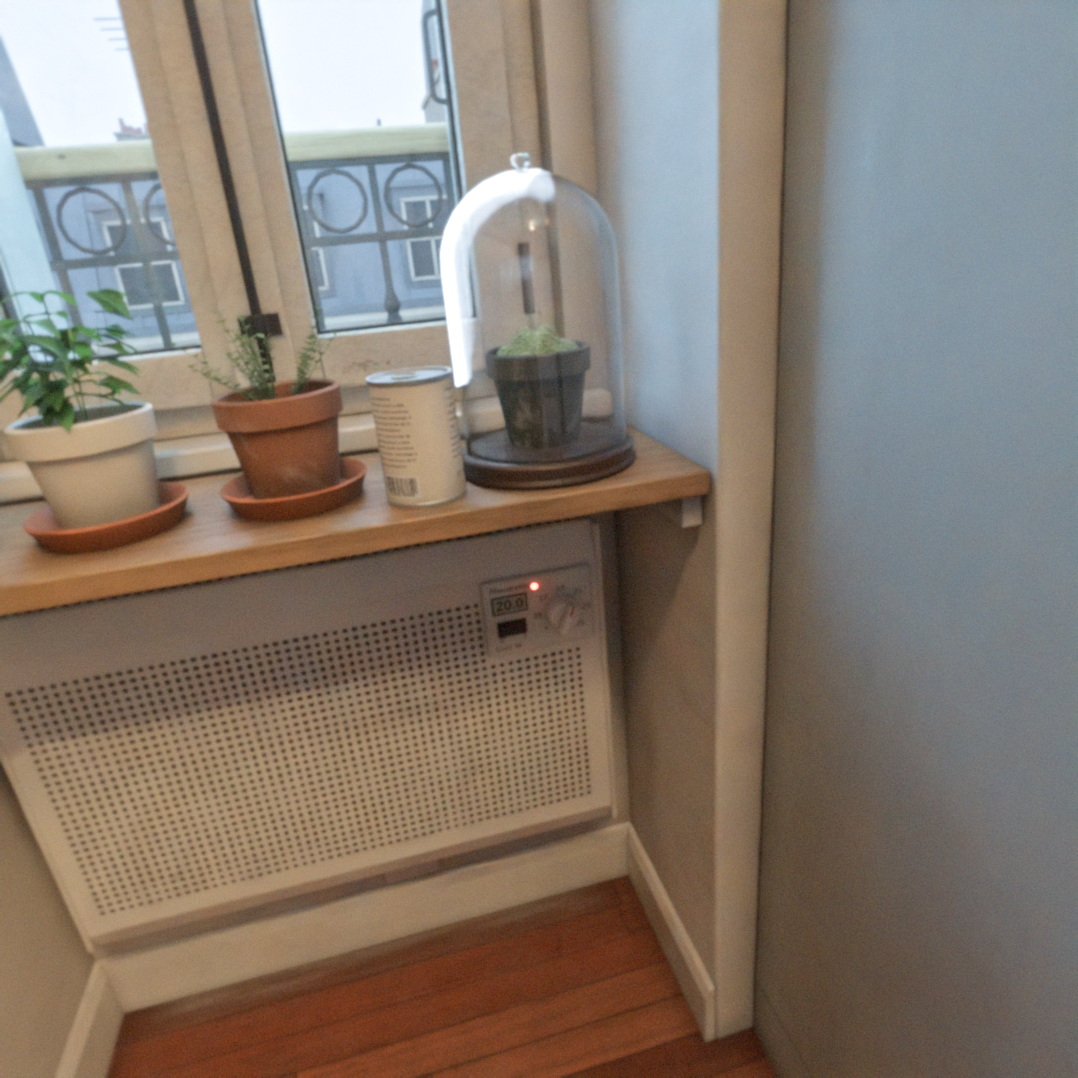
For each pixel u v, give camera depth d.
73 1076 0.874
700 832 0.853
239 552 0.575
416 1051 0.948
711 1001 0.903
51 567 0.568
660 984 1.007
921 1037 0.578
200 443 0.804
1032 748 0.423
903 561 0.506
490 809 0.972
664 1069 0.902
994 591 0.432
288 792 0.885
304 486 0.633
